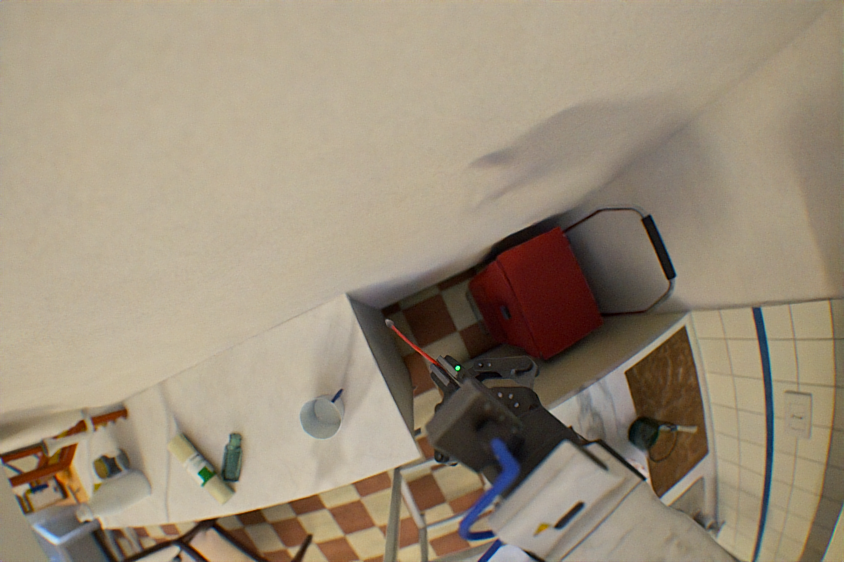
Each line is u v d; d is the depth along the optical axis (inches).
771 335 13.89
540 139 10.86
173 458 23.59
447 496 55.99
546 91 7.39
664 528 4.33
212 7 2.26
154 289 8.19
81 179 3.15
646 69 7.18
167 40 2.30
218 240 7.85
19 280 3.45
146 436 23.76
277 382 24.38
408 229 15.78
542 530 5.19
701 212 18.71
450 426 6.64
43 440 12.07
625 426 22.64
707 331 21.61
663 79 8.13
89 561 39.97
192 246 7.34
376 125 6.44
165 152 4.02
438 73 5.42
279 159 6.03
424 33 4.21
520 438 7.47
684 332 23.31
